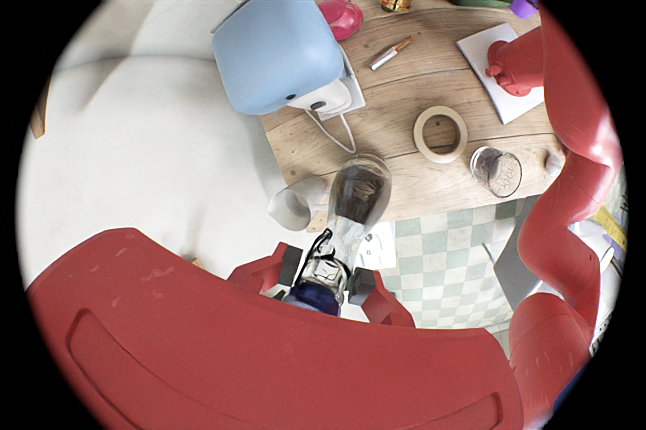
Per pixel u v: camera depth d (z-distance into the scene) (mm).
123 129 161
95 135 109
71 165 72
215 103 365
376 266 930
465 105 227
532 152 189
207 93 339
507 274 694
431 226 1245
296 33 83
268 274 77
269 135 399
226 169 395
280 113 364
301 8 73
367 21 207
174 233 260
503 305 1262
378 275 95
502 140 220
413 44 205
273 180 559
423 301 1630
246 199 445
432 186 328
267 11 74
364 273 93
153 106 212
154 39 131
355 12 161
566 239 70
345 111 310
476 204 303
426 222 1247
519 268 591
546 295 69
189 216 295
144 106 193
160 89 218
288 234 586
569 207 67
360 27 217
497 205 949
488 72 149
